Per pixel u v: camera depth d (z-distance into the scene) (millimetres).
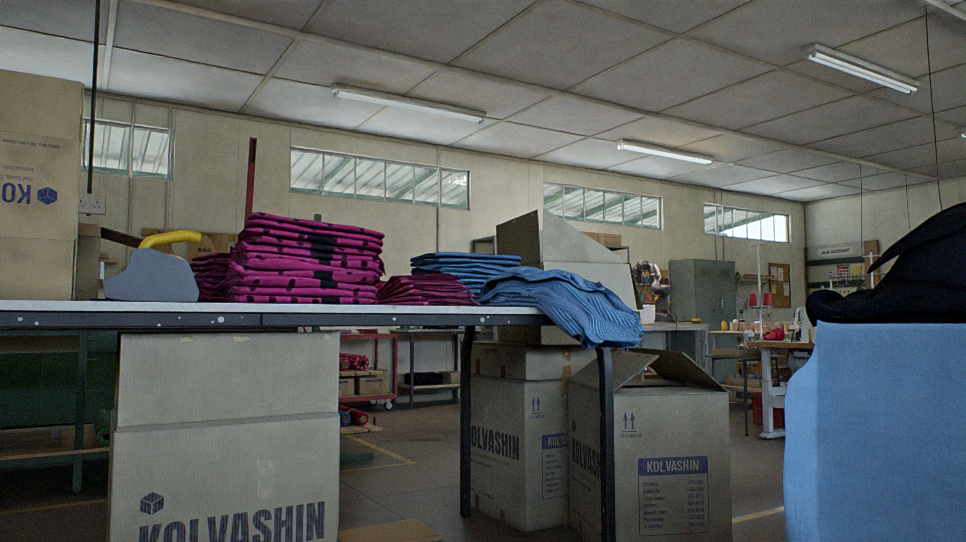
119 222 6060
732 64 5399
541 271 2262
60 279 1549
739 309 10280
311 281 1878
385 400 6726
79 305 1515
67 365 5269
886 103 6339
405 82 5803
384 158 7489
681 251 9929
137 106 6200
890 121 6937
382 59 5294
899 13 4507
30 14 4518
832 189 10499
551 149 8059
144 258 1657
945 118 6835
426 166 7817
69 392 5265
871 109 6545
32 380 5143
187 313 1643
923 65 5422
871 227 10624
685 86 5904
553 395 2951
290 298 1837
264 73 5592
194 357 1713
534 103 6362
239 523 1742
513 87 5787
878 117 6801
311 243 1927
